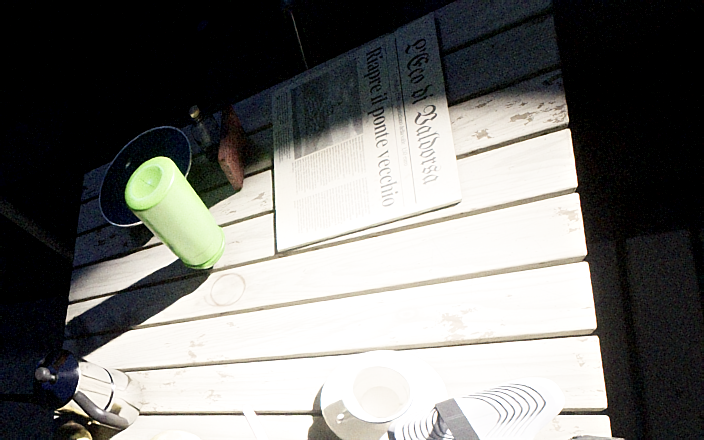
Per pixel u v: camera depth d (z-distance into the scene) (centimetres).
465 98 51.7
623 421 54.9
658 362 54.2
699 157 85.6
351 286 54.7
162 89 185.0
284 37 152.4
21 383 200.5
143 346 73.1
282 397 56.9
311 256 58.7
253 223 65.2
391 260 52.5
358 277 54.4
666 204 87.0
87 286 84.9
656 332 54.8
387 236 53.3
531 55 48.3
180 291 70.8
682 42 90.6
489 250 46.8
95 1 195.2
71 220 203.9
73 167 212.0
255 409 58.8
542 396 25.3
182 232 56.6
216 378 63.4
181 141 72.0
